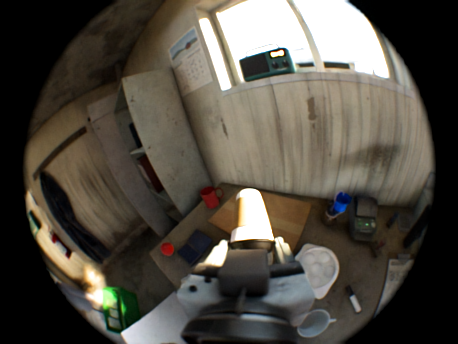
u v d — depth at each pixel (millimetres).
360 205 302
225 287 59
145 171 876
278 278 70
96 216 1021
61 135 516
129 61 744
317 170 478
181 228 614
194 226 610
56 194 472
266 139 552
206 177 931
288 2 145
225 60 505
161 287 837
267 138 546
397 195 212
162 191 995
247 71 440
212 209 691
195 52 451
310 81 312
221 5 270
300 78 323
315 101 344
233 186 825
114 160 856
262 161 628
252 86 441
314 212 477
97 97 858
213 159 829
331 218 376
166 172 678
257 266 66
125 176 960
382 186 278
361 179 351
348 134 322
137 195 1069
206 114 658
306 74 302
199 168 872
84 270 577
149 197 1180
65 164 630
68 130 604
